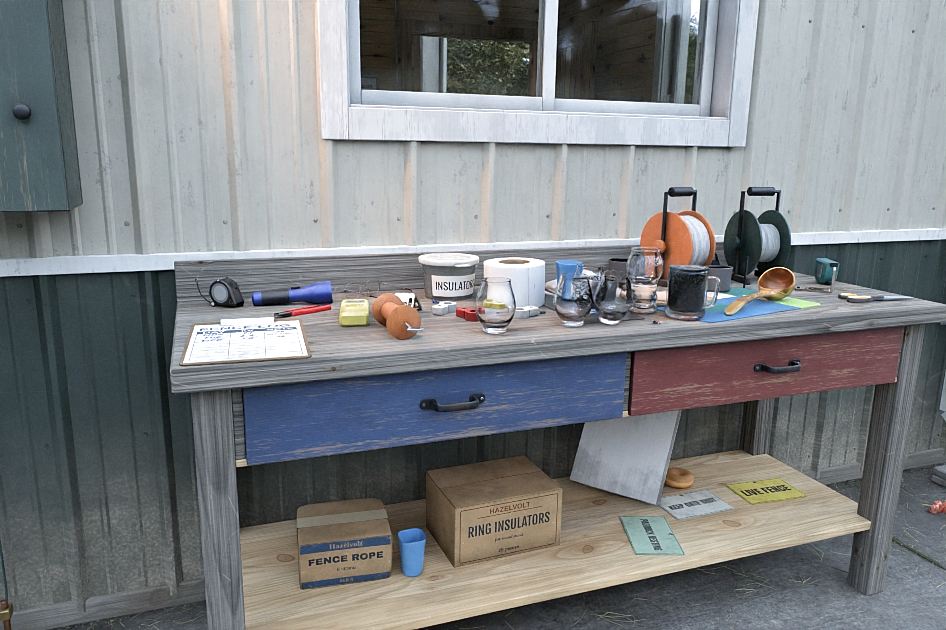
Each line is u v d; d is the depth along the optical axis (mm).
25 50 1436
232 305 1740
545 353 1510
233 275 1838
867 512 2078
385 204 1992
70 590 1919
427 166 2013
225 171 1835
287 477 2063
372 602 1667
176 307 1863
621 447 2204
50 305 1747
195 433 1334
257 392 1352
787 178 2455
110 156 1738
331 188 1916
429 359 1422
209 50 1764
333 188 1920
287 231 1919
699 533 1990
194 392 1283
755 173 2405
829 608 2040
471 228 2097
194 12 1733
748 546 1928
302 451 1407
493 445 2276
